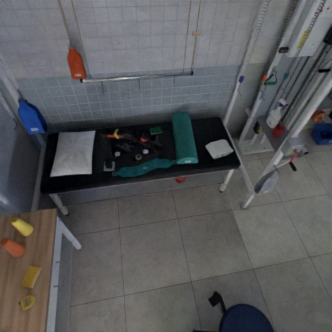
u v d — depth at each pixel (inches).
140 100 94.62
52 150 86.86
